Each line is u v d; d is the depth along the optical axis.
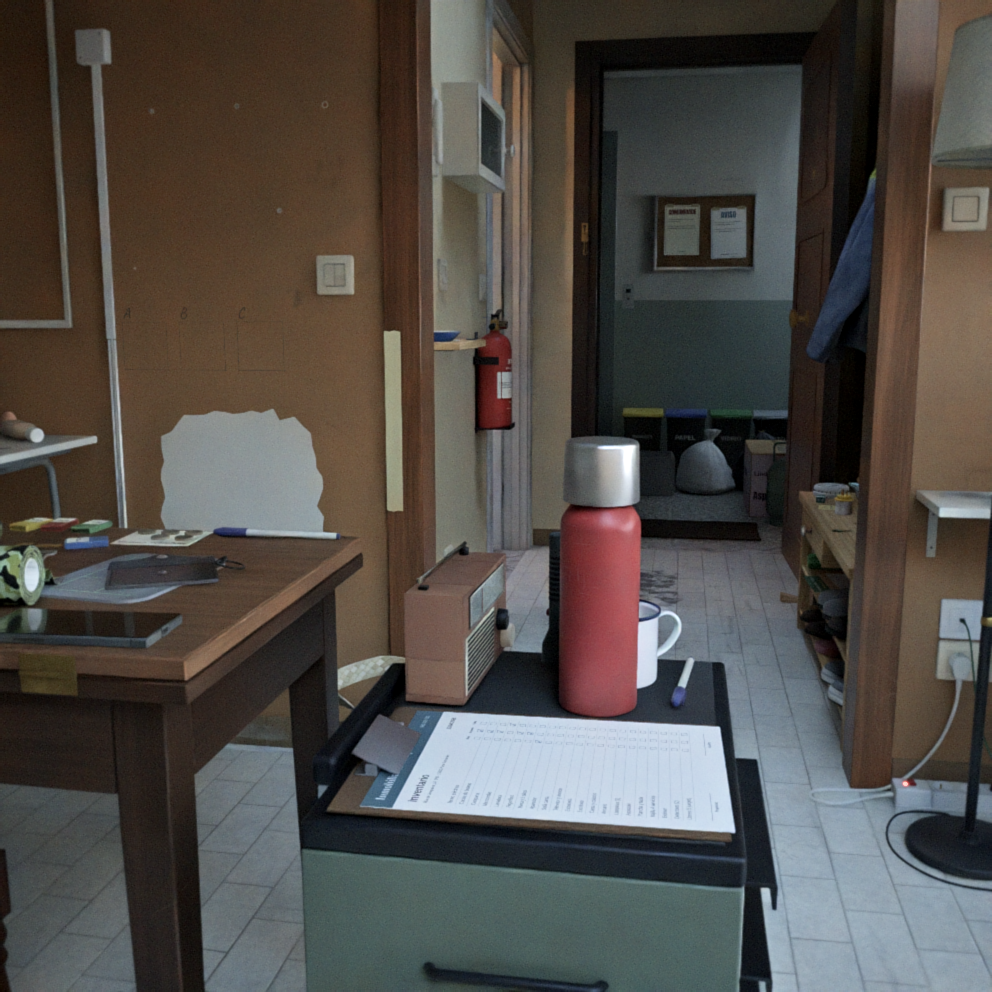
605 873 0.798
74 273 2.396
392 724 0.986
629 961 0.806
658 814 0.831
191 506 2.441
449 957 0.833
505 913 0.818
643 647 1.115
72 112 2.333
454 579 1.115
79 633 0.854
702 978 0.798
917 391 2.119
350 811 0.841
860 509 2.247
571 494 1.021
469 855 0.815
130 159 2.328
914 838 2.010
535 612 3.625
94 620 0.891
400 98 2.190
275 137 2.262
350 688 2.447
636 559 1.032
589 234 4.420
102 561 1.144
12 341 2.452
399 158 2.212
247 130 2.271
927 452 2.135
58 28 2.307
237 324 2.348
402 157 2.210
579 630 1.032
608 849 0.795
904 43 2.005
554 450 4.599
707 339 6.493
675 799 0.857
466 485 3.240
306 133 2.249
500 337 3.272
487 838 0.811
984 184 2.033
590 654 1.031
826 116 3.563
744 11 4.168
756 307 6.411
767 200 6.296
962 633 2.174
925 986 1.595
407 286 2.254
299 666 1.156
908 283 2.077
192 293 2.354
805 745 2.501
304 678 1.248
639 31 4.250
